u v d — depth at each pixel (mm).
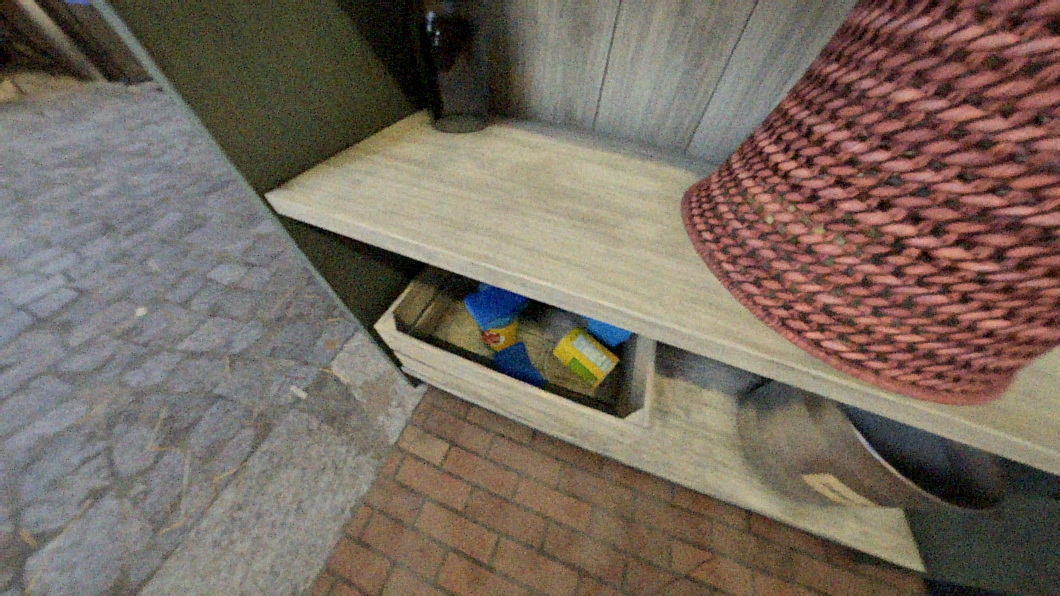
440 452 527
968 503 262
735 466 434
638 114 304
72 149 1243
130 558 385
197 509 432
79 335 614
